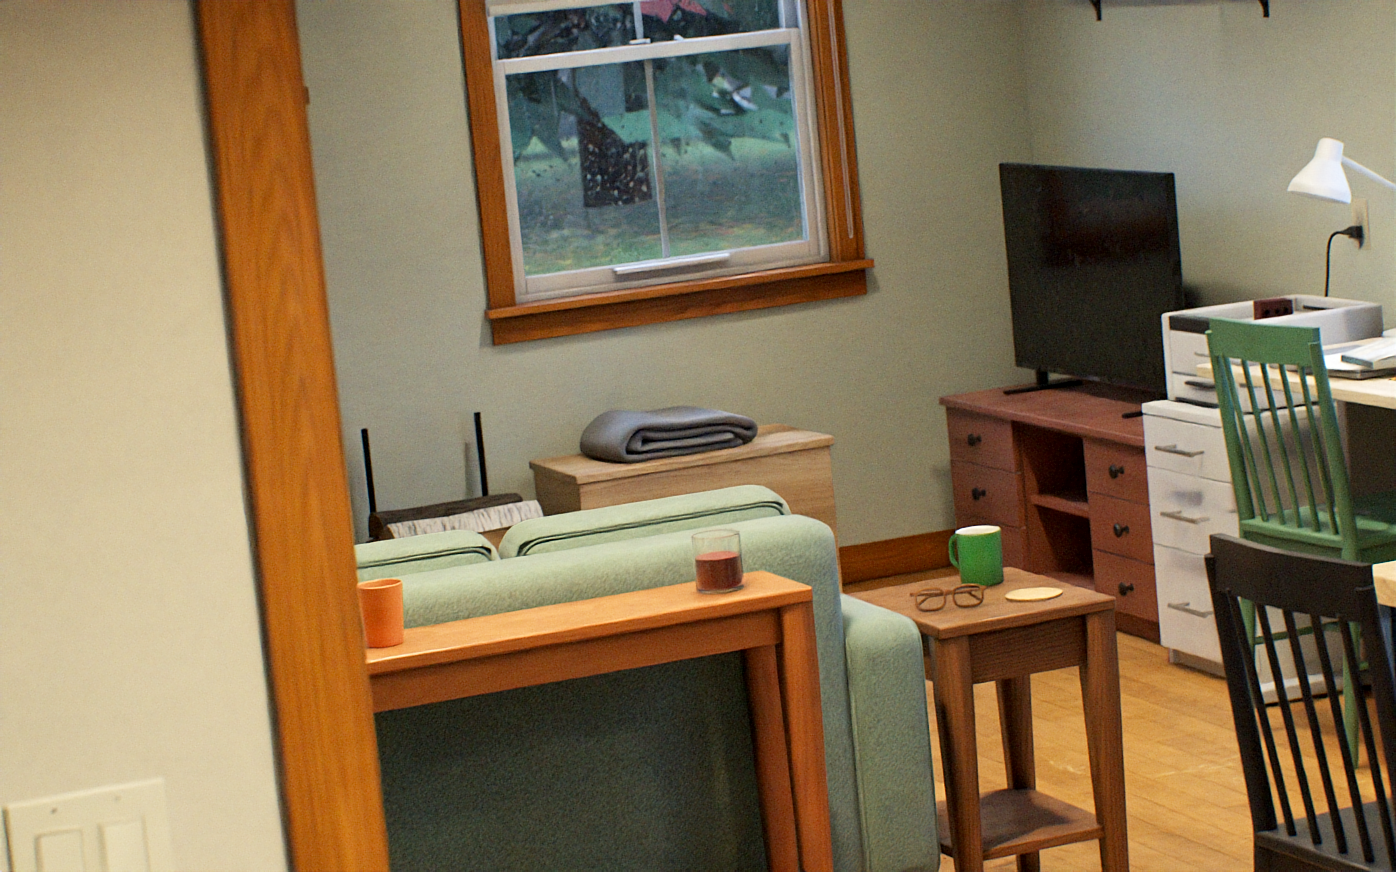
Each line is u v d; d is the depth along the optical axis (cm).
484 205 946.5
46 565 264.9
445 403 949.5
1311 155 864.9
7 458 263.3
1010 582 665.9
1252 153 890.7
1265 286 893.5
